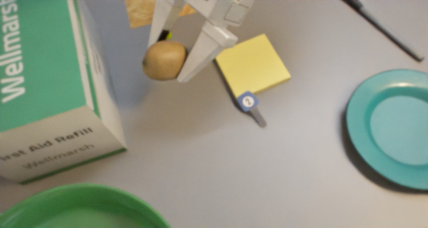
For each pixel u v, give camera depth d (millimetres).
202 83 465
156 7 373
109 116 391
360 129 406
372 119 422
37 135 334
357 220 378
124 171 419
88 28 434
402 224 374
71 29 357
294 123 432
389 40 476
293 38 487
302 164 409
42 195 335
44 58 344
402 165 388
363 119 412
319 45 479
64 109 317
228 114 443
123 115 451
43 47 350
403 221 375
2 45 354
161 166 418
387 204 383
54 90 327
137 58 489
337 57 469
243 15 355
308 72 462
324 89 450
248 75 455
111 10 530
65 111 316
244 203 393
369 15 486
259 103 447
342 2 509
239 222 385
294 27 495
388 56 465
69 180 418
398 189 390
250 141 425
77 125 342
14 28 363
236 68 461
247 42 478
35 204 340
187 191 403
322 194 392
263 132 429
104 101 391
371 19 485
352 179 398
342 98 442
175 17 377
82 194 347
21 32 360
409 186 372
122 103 459
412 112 423
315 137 422
